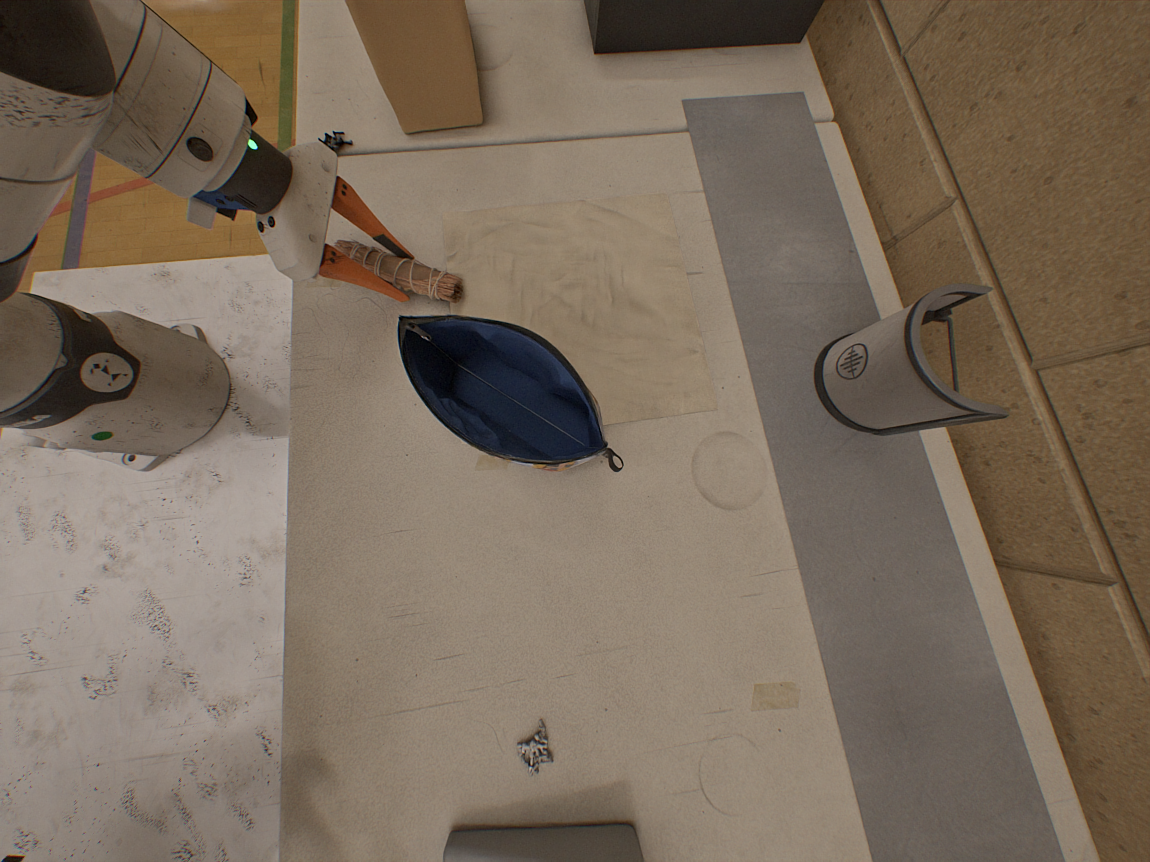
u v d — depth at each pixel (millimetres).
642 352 404
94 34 143
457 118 445
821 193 461
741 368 407
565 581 351
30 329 278
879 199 517
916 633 354
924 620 357
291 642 330
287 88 1359
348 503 358
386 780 311
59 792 345
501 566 352
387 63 374
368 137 450
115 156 207
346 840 301
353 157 443
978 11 388
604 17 457
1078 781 383
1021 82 362
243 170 244
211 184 240
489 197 440
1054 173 348
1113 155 313
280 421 428
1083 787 380
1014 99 369
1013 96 369
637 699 333
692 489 376
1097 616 355
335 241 418
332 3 494
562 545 358
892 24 472
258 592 389
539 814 311
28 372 278
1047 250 359
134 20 183
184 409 391
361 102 461
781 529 371
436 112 434
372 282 349
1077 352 349
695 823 315
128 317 367
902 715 338
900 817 321
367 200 431
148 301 452
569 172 453
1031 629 407
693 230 443
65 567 385
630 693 333
